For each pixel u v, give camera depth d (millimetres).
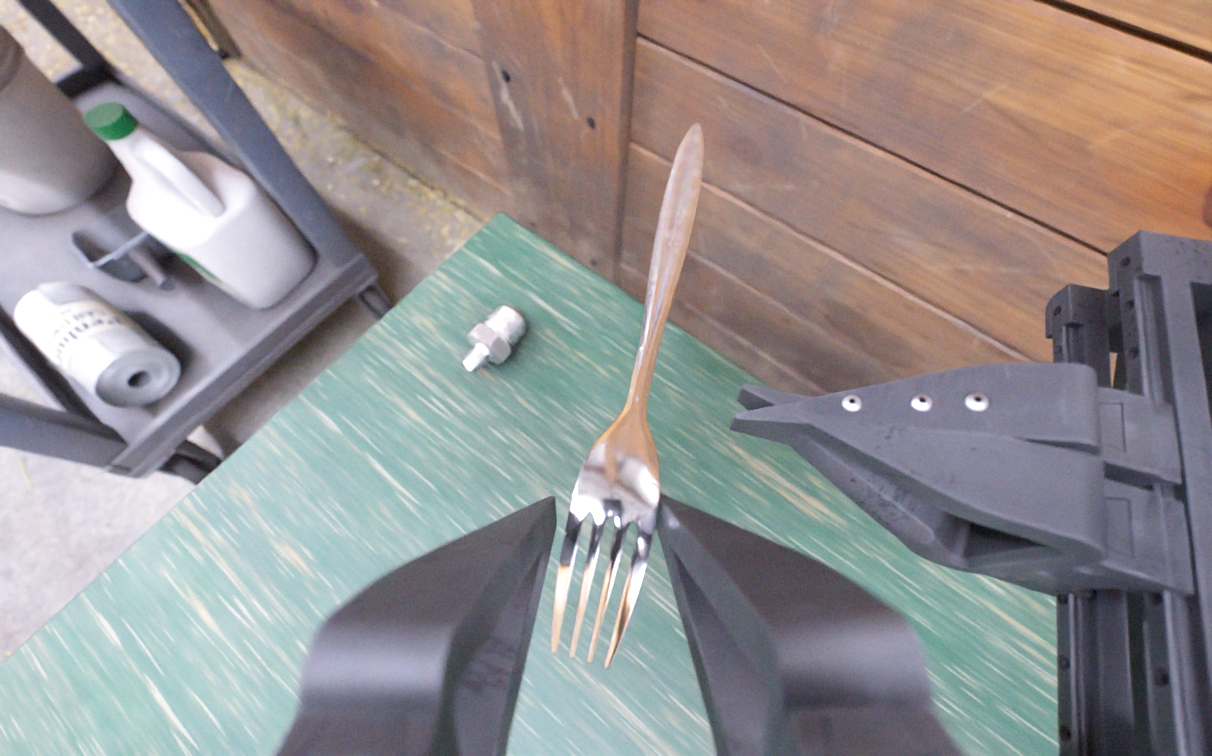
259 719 257
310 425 323
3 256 835
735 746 86
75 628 276
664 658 265
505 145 789
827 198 508
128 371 666
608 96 569
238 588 283
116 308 731
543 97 643
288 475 310
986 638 267
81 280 812
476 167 953
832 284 589
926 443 113
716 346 874
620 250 841
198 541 294
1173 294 122
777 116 476
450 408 327
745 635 74
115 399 670
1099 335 145
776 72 444
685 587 112
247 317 778
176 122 939
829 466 138
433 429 321
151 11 432
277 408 916
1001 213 412
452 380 335
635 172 667
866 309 583
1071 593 119
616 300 359
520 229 387
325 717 63
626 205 735
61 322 664
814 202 521
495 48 632
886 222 485
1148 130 318
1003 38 330
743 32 436
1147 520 100
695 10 449
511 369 338
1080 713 110
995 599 275
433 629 66
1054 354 151
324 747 59
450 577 82
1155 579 95
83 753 252
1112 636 113
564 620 274
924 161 420
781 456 310
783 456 310
